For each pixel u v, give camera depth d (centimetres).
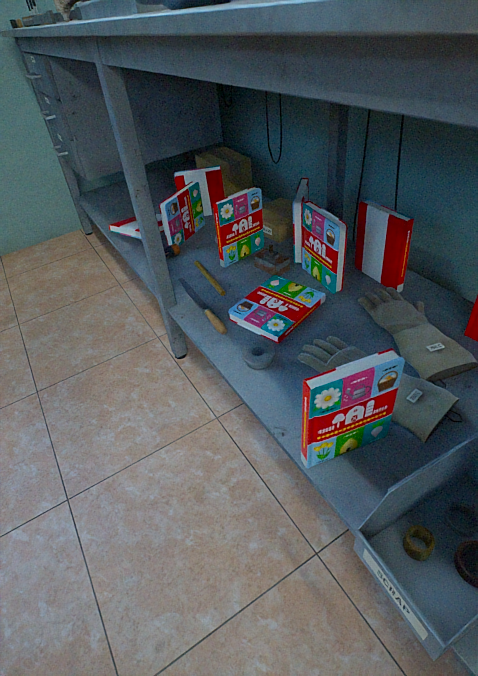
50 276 175.2
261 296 107.7
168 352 129.2
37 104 173.5
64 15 82.8
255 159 184.4
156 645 70.4
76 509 91.5
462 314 98.4
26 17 144.1
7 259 192.6
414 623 50.9
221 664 67.5
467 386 81.7
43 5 158.4
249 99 170.0
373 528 59.4
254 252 132.0
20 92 168.4
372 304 101.4
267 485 91.2
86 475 98.0
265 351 91.9
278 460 95.8
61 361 131.4
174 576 78.7
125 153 87.0
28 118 174.4
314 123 142.7
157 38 53.0
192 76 49.1
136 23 46.5
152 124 151.2
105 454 102.1
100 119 141.3
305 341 97.1
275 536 82.5
